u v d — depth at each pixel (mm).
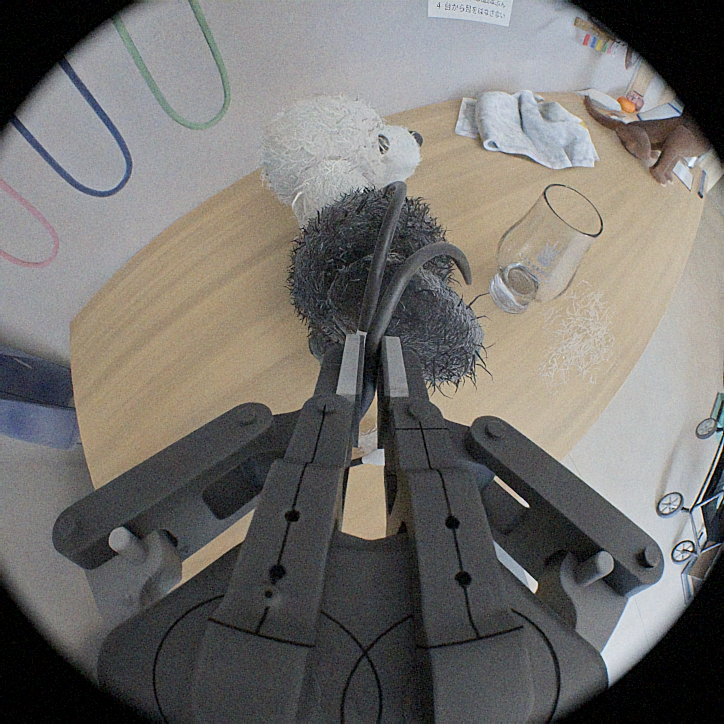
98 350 265
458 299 116
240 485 64
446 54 254
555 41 227
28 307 218
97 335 273
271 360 234
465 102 311
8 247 144
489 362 213
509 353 214
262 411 62
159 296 273
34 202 142
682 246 222
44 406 254
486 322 223
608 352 201
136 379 245
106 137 158
